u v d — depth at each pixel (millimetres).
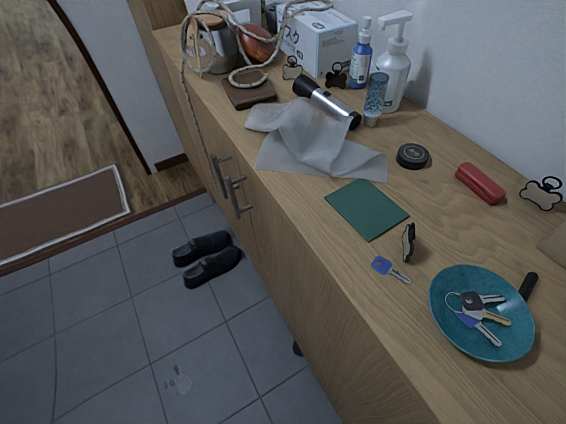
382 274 387
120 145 1909
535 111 446
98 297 1286
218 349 1147
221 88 676
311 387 1061
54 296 1293
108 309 1253
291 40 720
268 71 718
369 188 475
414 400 345
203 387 1069
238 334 1179
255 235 835
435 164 510
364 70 627
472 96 520
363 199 462
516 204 453
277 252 670
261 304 1249
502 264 393
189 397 1050
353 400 621
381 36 637
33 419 1042
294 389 1059
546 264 391
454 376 315
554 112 429
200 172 1454
